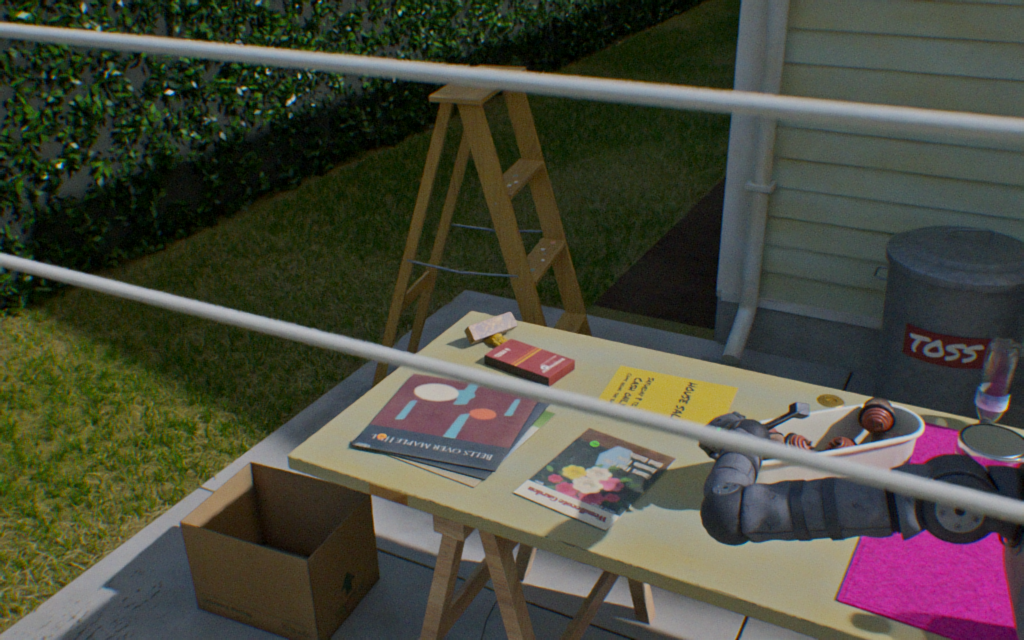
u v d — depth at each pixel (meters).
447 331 2.473
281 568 2.432
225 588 2.565
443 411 2.105
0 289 4.280
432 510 1.848
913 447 1.806
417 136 6.819
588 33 9.295
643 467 1.918
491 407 2.116
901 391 3.217
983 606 1.559
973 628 1.516
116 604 2.682
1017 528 1.109
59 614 2.650
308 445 2.014
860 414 1.829
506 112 7.447
